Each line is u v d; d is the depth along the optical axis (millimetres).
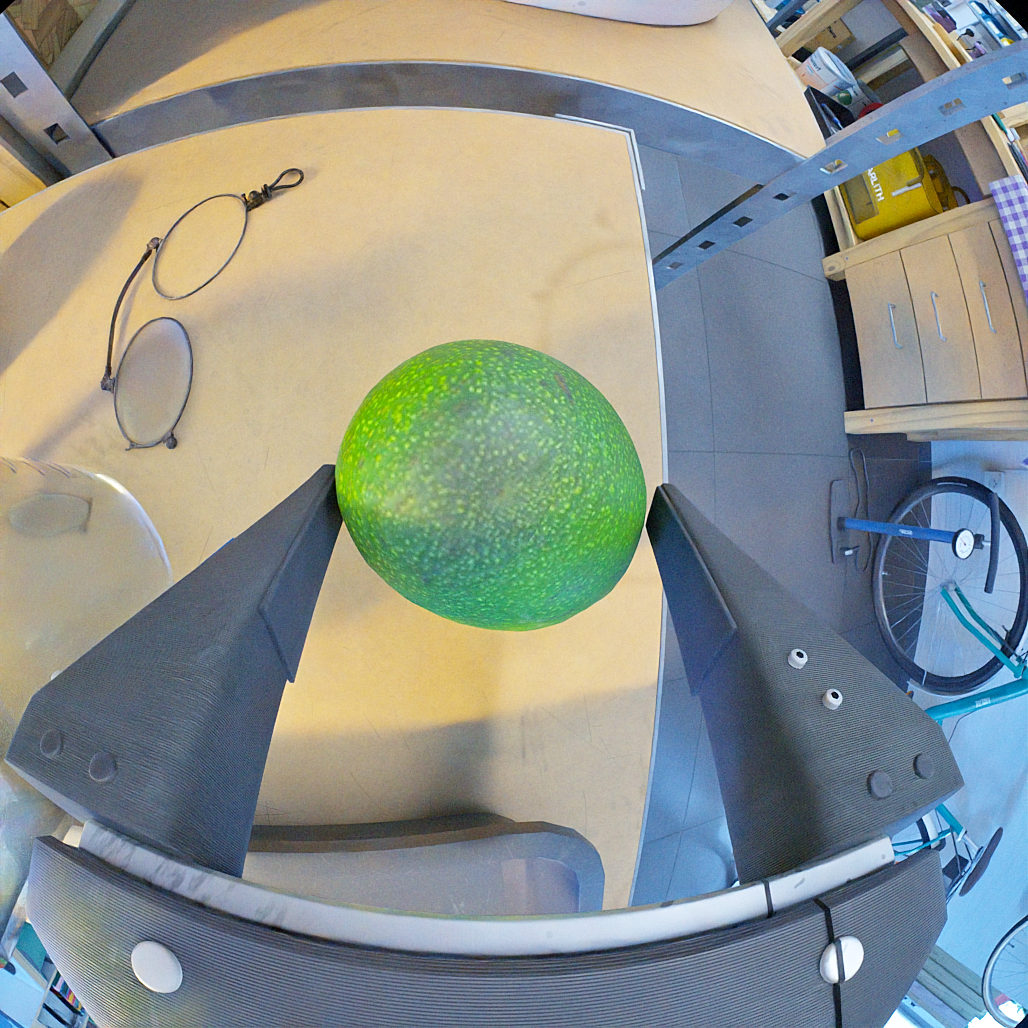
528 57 143
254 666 64
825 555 1322
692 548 89
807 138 180
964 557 801
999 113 336
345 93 149
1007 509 811
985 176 484
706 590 81
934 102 83
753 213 257
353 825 149
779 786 51
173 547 137
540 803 174
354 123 134
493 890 172
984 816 871
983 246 600
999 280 590
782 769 51
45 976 496
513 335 156
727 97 166
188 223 125
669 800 1278
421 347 150
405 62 134
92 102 95
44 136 83
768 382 1215
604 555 94
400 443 78
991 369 700
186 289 129
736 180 1149
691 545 89
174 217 123
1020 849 616
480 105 171
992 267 598
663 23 149
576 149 153
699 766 1288
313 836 138
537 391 81
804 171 190
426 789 163
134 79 100
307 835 138
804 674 60
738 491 1217
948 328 813
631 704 178
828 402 1278
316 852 113
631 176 159
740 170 210
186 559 138
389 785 160
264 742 65
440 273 148
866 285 1073
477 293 152
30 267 106
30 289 108
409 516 79
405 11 127
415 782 162
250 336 137
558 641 169
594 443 85
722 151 194
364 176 138
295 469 145
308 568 86
